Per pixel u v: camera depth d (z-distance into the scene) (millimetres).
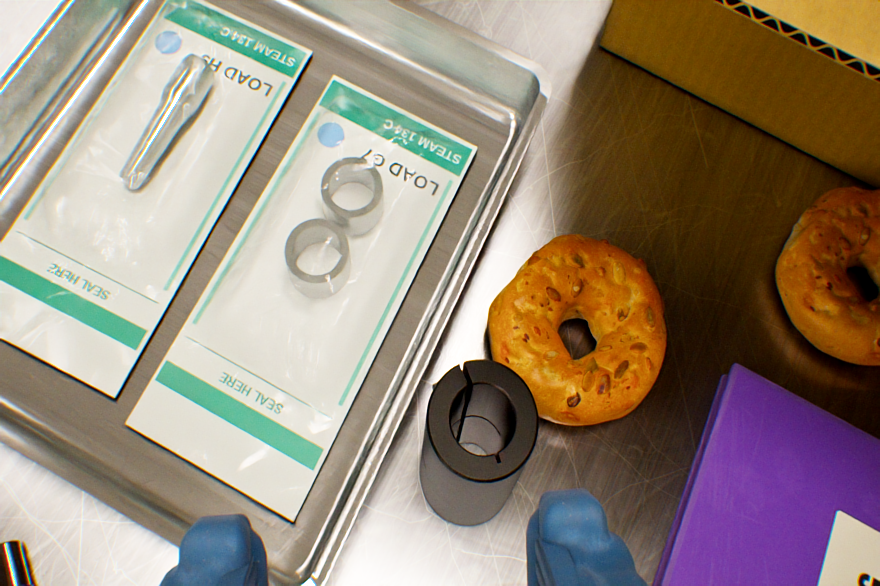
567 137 466
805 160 472
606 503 392
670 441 406
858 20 215
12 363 396
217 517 197
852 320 407
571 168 459
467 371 331
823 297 411
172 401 391
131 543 371
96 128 443
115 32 467
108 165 435
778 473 386
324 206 422
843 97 430
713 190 460
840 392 421
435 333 380
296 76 463
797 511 380
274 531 376
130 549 370
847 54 208
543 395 385
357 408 400
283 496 379
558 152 462
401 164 447
